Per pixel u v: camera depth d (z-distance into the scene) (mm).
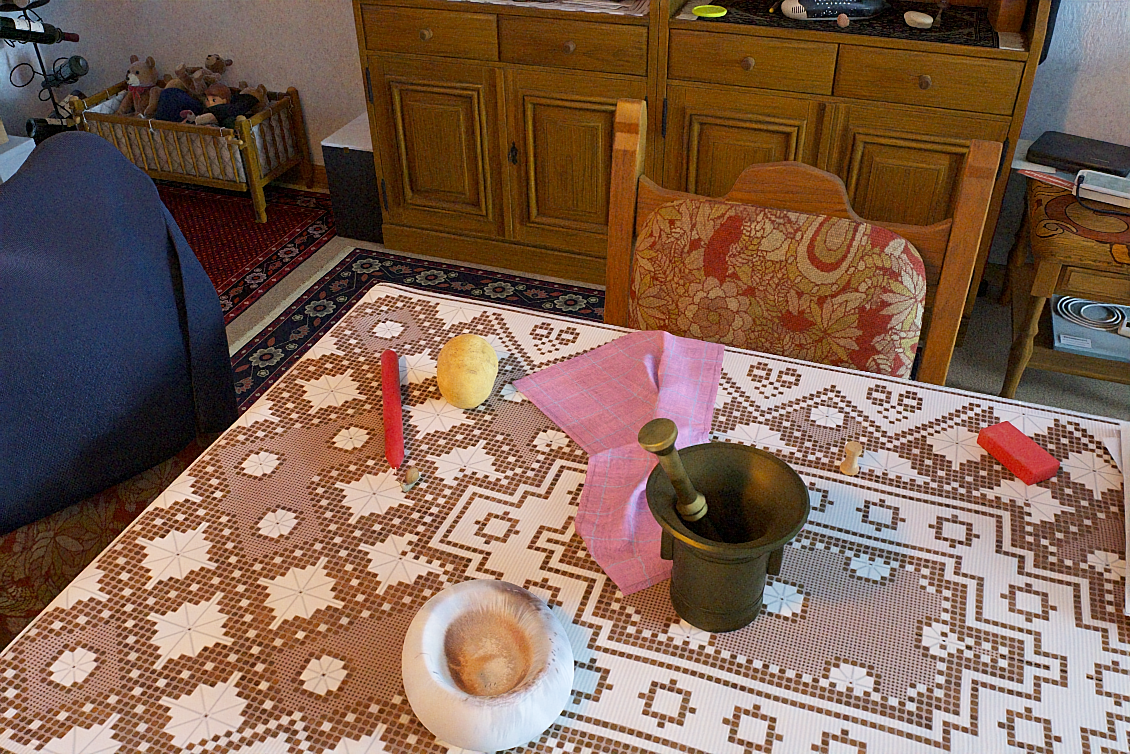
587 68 2458
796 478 804
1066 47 2360
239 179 3120
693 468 832
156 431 1214
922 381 1246
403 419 1096
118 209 1177
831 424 1071
